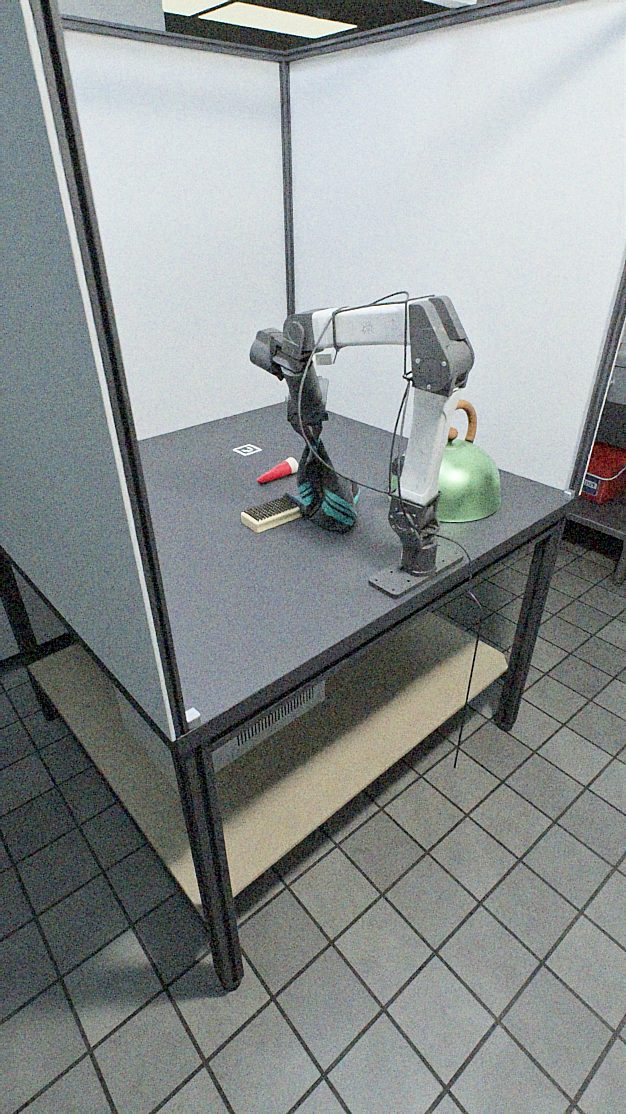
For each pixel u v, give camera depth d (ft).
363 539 3.901
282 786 4.312
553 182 3.795
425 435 3.047
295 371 3.315
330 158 5.020
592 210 3.686
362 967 3.998
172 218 4.898
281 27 15.585
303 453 3.997
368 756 4.535
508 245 4.153
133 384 5.234
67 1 6.393
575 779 5.251
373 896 4.394
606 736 5.660
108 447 1.798
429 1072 3.531
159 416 5.527
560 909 4.312
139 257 4.843
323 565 3.633
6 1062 3.591
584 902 4.354
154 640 2.185
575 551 8.542
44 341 1.878
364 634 3.162
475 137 4.060
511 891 4.422
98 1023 3.747
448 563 3.580
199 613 3.227
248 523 4.029
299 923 4.237
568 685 6.241
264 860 3.840
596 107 3.483
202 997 3.859
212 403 5.860
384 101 4.467
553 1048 3.627
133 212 4.679
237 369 5.900
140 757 4.543
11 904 4.370
